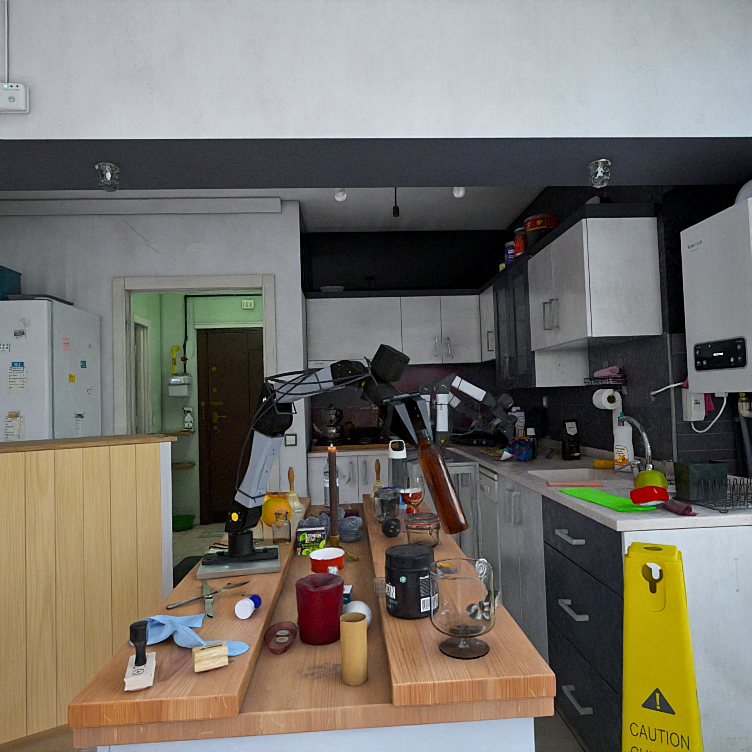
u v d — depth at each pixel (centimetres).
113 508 223.5
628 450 237.6
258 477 136.7
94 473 220.4
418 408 115.2
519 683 80.7
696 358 205.9
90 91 167.0
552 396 357.2
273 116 170.0
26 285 357.1
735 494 178.0
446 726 82.8
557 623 201.7
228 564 136.2
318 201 372.3
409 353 408.2
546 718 210.4
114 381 356.6
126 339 359.5
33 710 205.4
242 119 169.4
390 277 442.1
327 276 439.1
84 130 166.4
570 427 289.5
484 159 189.4
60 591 212.0
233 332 578.3
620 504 169.6
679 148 185.6
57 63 166.8
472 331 411.7
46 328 288.7
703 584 151.1
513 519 240.5
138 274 361.6
